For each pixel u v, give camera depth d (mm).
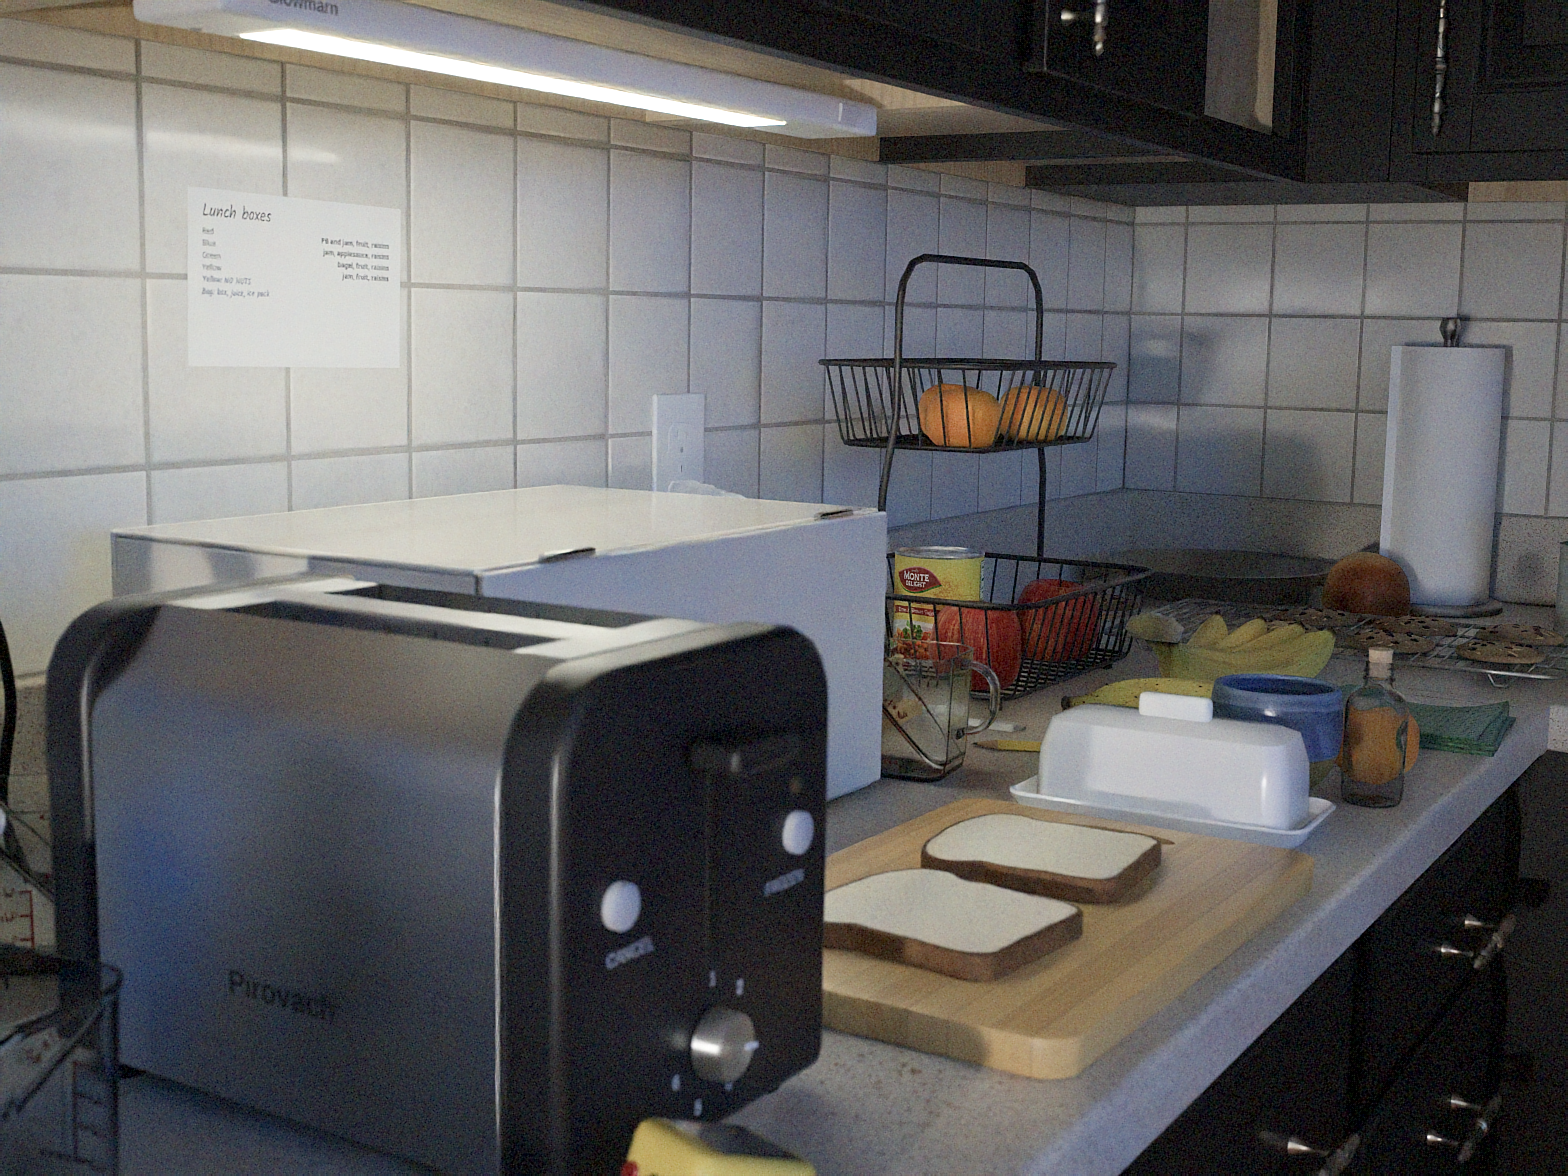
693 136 1533
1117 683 1435
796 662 704
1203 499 2331
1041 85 1375
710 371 1583
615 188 1450
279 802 660
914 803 1199
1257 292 2285
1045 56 1331
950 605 1459
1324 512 2253
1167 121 1595
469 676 641
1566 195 2083
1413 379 2038
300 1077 670
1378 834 1143
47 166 1018
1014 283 2074
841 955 852
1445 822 1236
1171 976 845
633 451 1500
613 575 956
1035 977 827
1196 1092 833
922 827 1073
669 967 649
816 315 1721
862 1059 778
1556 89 1786
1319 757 1195
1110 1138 744
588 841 603
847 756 1182
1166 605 1975
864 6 1109
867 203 1783
